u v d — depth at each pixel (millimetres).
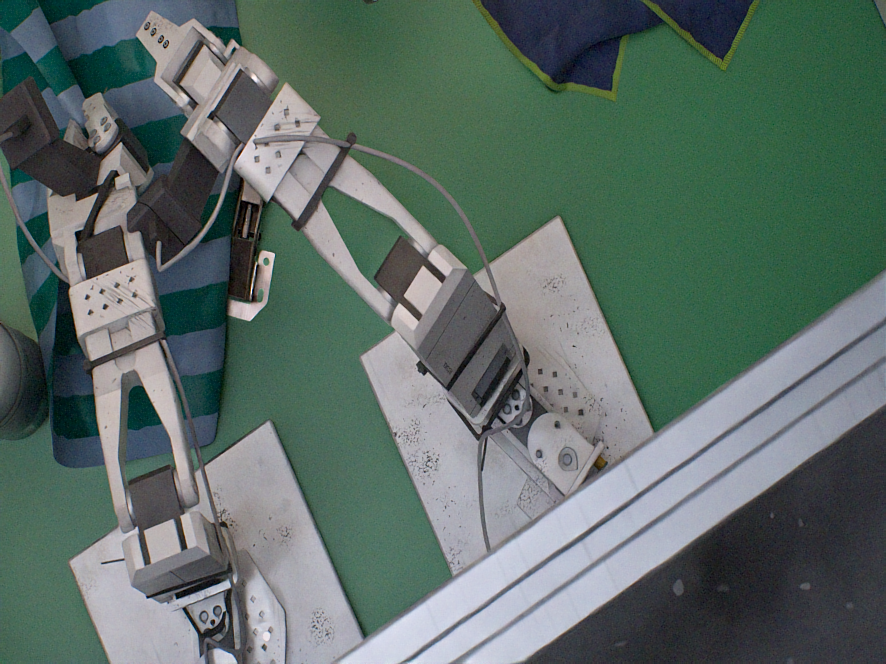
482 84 1852
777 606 2603
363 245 1846
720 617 2603
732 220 1845
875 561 2605
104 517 1835
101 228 1648
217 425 1839
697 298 1842
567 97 1851
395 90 1852
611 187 1847
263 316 1843
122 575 1816
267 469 1820
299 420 1839
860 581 2604
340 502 1835
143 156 1699
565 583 1050
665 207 1846
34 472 1837
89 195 1668
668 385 1839
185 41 1676
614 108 1850
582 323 1825
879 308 1055
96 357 1602
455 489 1819
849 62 1851
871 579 2604
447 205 1847
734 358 1840
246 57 1602
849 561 2606
